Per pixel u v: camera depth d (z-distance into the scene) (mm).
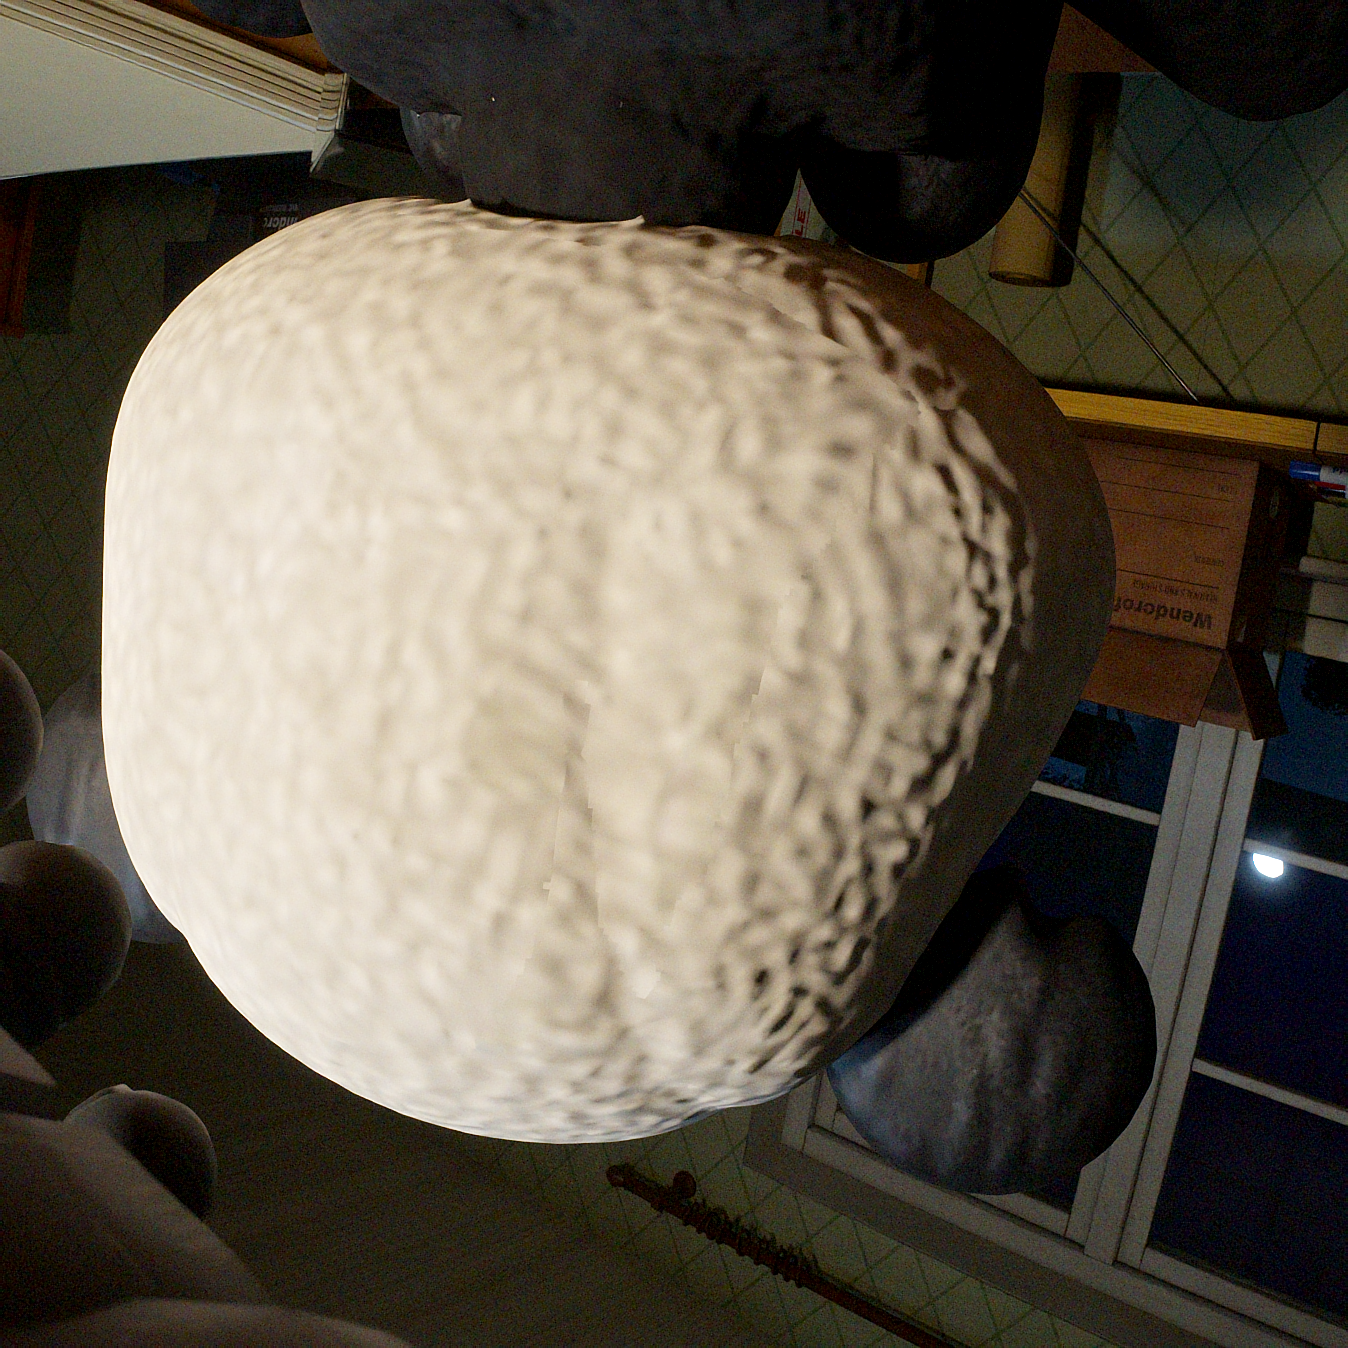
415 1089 207
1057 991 224
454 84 230
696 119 216
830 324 197
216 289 224
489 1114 209
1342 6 217
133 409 227
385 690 185
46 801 279
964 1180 233
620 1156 2650
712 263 200
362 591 188
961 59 208
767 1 186
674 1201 2461
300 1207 2568
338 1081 221
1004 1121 226
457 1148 2929
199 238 3331
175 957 3594
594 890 187
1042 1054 224
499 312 192
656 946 189
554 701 184
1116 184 2048
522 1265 2523
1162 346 2009
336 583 189
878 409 193
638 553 185
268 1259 2371
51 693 3249
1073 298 2094
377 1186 2707
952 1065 228
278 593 194
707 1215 2522
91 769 274
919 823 201
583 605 185
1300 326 1884
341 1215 2571
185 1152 100
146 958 3626
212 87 558
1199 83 248
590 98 212
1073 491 213
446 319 193
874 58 198
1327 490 1541
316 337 199
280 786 190
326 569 190
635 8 188
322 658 189
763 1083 213
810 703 188
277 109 587
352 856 186
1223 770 2089
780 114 220
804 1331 2391
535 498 184
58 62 538
